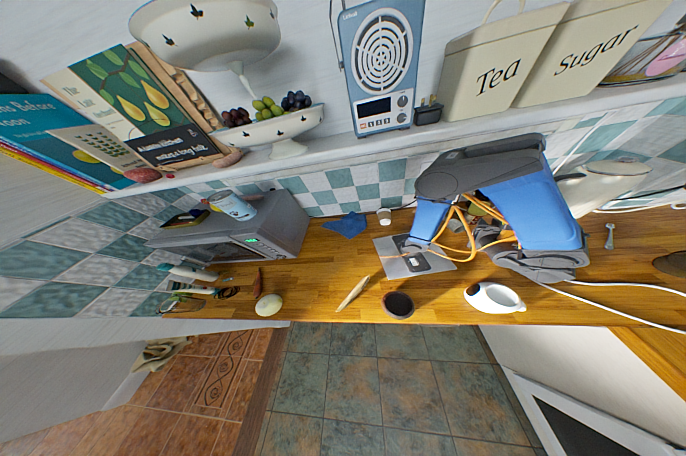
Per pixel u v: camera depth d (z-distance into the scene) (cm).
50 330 36.3
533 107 27.8
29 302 34.3
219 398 96.0
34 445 96.3
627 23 20.1
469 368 85.2
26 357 77.6
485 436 69.1
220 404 93.8
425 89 35.5
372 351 98.6
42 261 36.3
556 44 22.1
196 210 52.8
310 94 36.5
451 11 26.3
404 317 35.8
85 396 90.6
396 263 51.0
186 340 125.5
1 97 31.4
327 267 56.1
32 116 34.1
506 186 17.8
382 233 63.4
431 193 22.6
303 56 31.1
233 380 101.3
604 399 37.8
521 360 61.0
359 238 63.8
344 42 22.2
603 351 36.6
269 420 85.2
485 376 82.0
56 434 98.2
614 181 37.0
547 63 23.6
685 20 21.8
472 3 25.6
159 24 16.9
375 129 32.5
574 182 41.6
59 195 39.8
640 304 33.3
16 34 28.9
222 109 39.3
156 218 56.4
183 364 113.9
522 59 23.0
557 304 35.9
